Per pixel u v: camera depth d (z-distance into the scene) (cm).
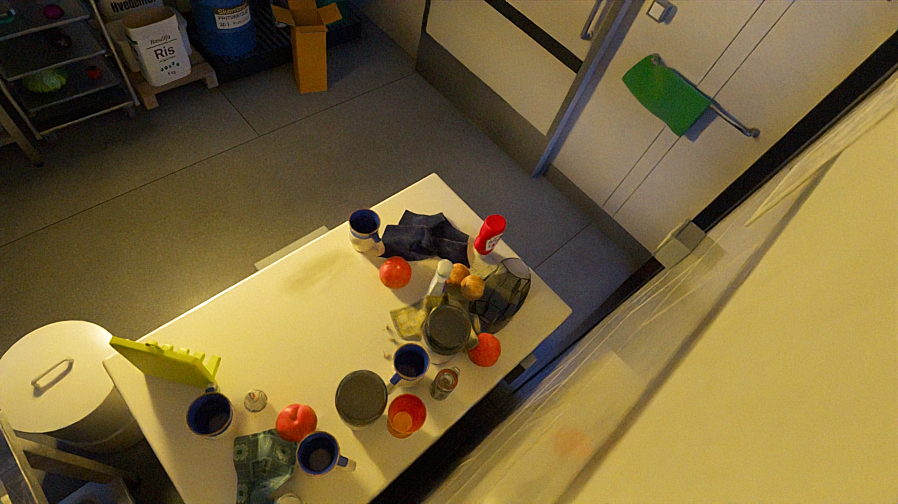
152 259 201.8
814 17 148.0
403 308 120.0
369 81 289.4
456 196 143.3
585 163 249.1
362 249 123.3
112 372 98.5
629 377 35.7
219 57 273.3
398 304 120.6
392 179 252.4
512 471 41.6
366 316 117.1
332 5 247.7
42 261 191.4
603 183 247.0
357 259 125.0
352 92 281.2
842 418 11.1
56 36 190.6
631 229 248.8
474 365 116.1
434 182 144.5
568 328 226.4
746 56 168.3
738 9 162.6
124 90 247.1
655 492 15.9
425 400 109.2
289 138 252.7
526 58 231.3
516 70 239.9
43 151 218.1
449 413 108.7
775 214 44.4
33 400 126.8
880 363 11.7
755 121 177.2
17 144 217.2
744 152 186.0
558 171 266.0
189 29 264.6
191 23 282.4
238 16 244.3
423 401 109.0
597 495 20.1
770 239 36.3
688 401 20.9
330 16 244.2
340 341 112.4
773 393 15.1
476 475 59.6
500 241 137.8
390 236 130.1
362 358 111.3
